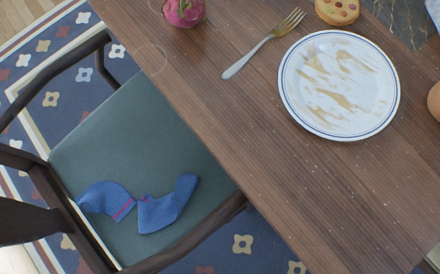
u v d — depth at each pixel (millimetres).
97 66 882
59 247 1287
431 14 628
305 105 607
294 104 601
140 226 832
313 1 687
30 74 1524
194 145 908
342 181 575
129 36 673
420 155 584
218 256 1267
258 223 1299
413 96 618
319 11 666
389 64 619
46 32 1592
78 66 1526
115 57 1533
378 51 628
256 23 673
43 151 1408
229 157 593
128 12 691
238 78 637
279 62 645
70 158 907
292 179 579
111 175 890
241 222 1302
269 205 567
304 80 624
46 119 1452
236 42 661
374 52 629
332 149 592
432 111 591
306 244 546
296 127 606
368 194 567
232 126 610
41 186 856
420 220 551
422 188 567
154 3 695
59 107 1467
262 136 603
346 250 541
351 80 622
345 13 656
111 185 874
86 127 932
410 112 609
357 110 604
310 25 669
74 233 819
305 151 593
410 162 581
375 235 546
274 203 568
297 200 568
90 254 803
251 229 1293
